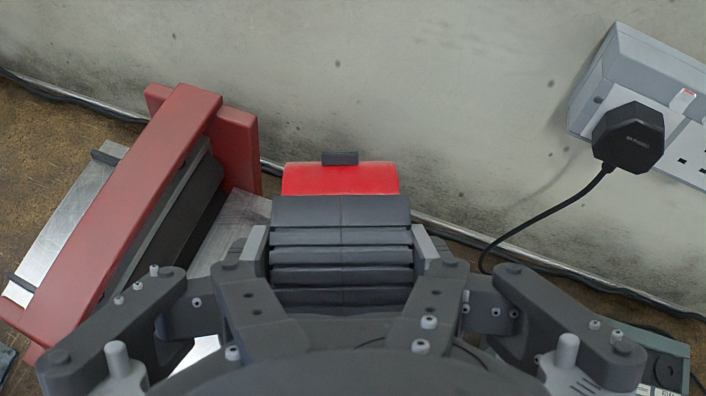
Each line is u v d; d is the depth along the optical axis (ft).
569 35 1.065
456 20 1.151
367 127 1.583
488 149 1.474
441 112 1.420
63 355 0.301
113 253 0.951
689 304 1.733
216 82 1.648
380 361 0.183
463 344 0.346
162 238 1.183
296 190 0.572
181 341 0.452
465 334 1.623
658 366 1.401
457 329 0.404
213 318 0.458
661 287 1.713
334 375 0.174
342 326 0.372
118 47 1.658
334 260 0.533
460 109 1.384
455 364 0.191
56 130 1.887
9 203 1.680
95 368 0.314
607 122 1.014
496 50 1.180
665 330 1.693
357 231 0.542
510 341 0.453
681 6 0.881
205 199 1.311
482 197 1.669
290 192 0.571
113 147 1.488
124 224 0.989
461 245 1.807
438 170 1.636
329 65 1.418
